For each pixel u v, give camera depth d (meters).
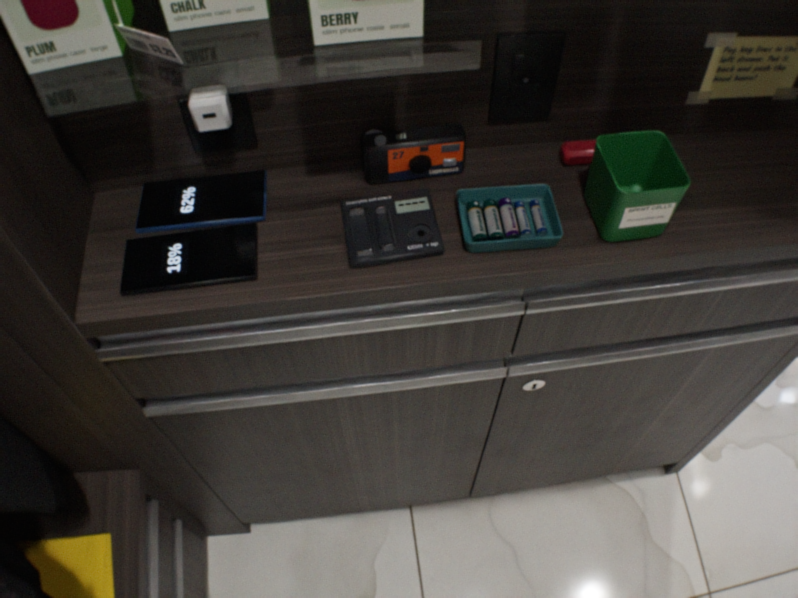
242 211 0.707
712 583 1.314
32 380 0.732
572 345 0.819
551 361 0.849
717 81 0.703
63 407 0.799
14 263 0.551
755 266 0.747
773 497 1.409
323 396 0.841
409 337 0.749
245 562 1.371
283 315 0.679
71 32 0.470
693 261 0.689
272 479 1.107
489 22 0.616
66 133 0.657
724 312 0.801
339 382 0.854
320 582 1.348
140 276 0.665
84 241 0.696
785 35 0.650
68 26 0.485
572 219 0.704
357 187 0.731
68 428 0.854
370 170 0.710
